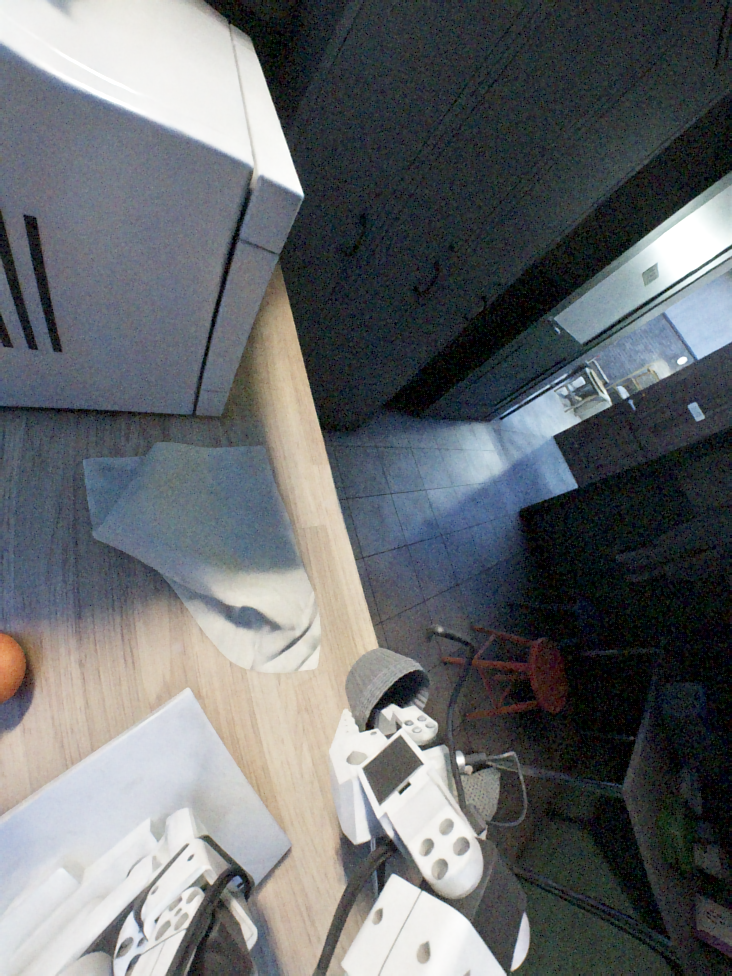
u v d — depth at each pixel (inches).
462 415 95.38
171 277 7.05
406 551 61.08
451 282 34.72
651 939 26.47
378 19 13.05
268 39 19.29
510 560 83.29
